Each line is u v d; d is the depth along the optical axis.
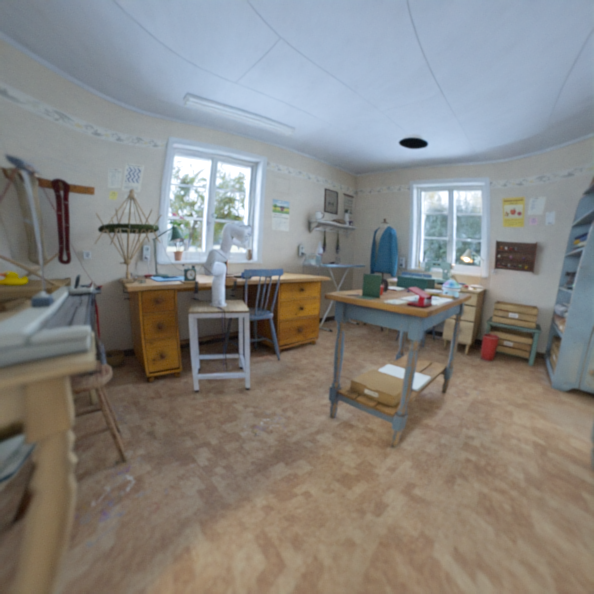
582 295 1.643
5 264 1.481
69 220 1.703
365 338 3.347
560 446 1.197
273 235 3.305
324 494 0.953
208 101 1.922
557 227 2.275
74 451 1.023
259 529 0.764
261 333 2.841
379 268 3.685
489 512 0.844
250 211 3.182
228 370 2.236
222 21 1.205
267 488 0.977
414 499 0.891
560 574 0.751
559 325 1.967
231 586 0.628
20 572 0.533
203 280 2.120
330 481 1.037
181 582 0.638
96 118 1.766
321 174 3.728
